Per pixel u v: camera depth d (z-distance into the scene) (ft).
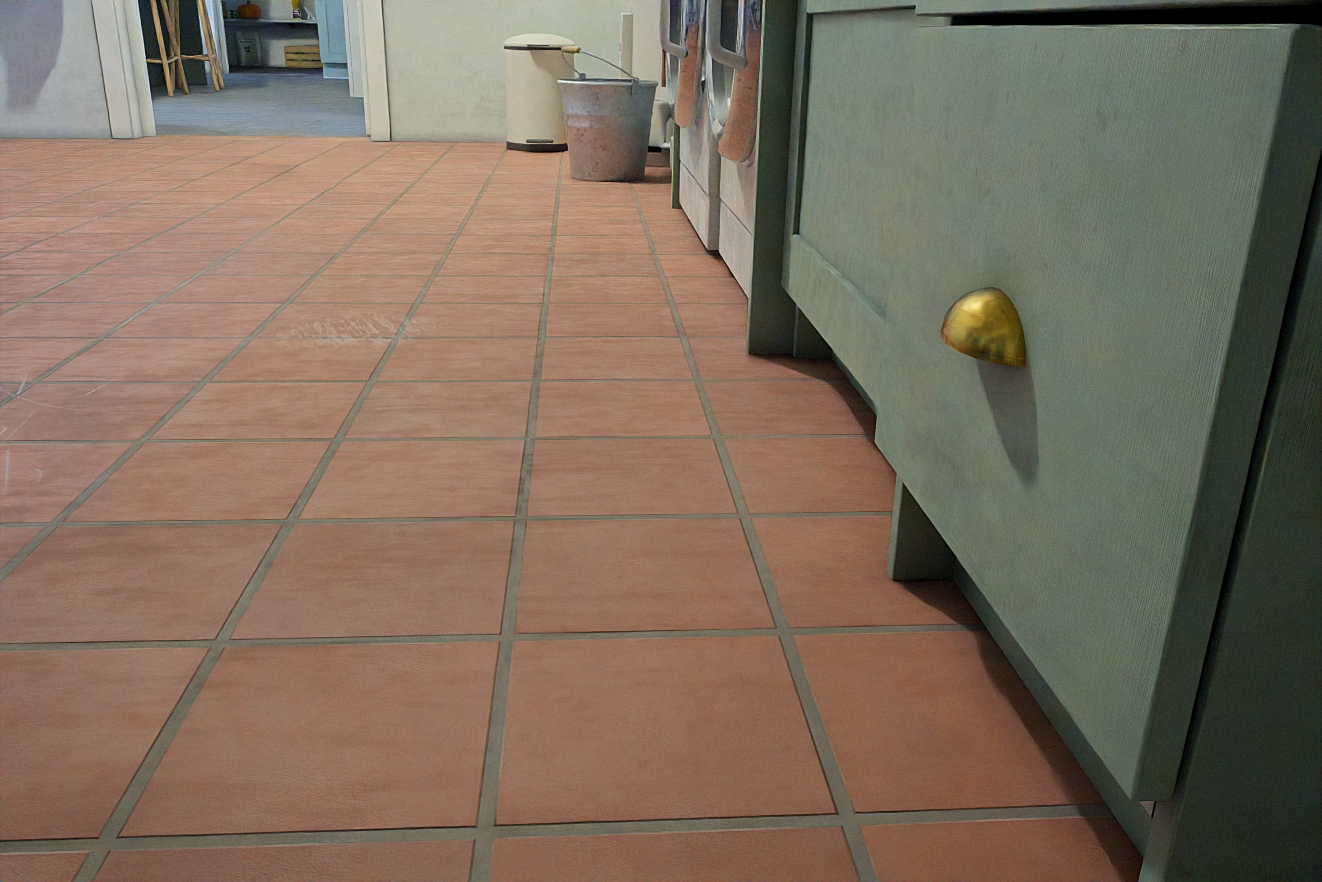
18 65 12.587
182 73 20.725
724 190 6.344
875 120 3.245
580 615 2.620
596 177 10.074
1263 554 1.320
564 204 8.720
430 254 6.711
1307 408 1.253
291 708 2.240
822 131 3.951
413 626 2.556
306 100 19.949
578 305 5.549
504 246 7.002
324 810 1.951
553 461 3.547
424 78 12.976
